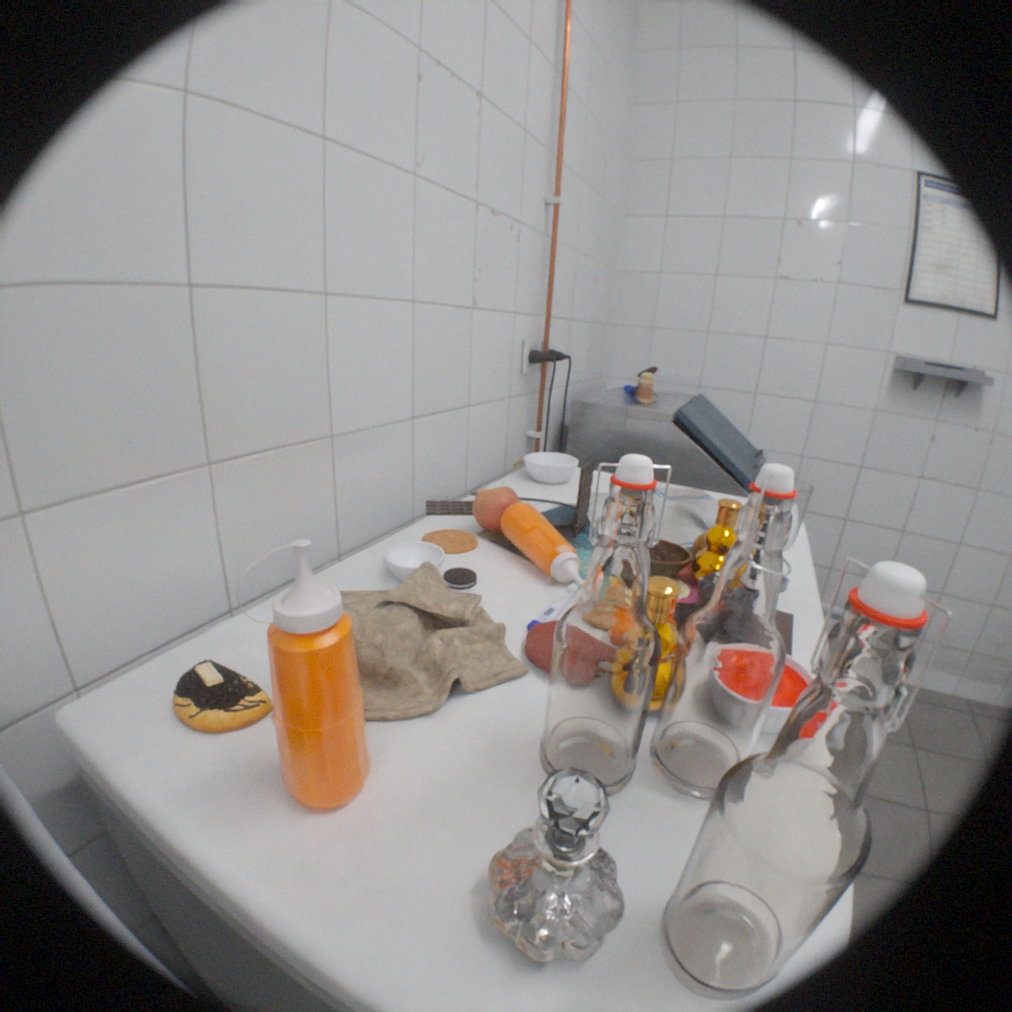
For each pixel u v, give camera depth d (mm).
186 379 526
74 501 446
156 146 429
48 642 443
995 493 1448
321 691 295
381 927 259
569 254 1404
